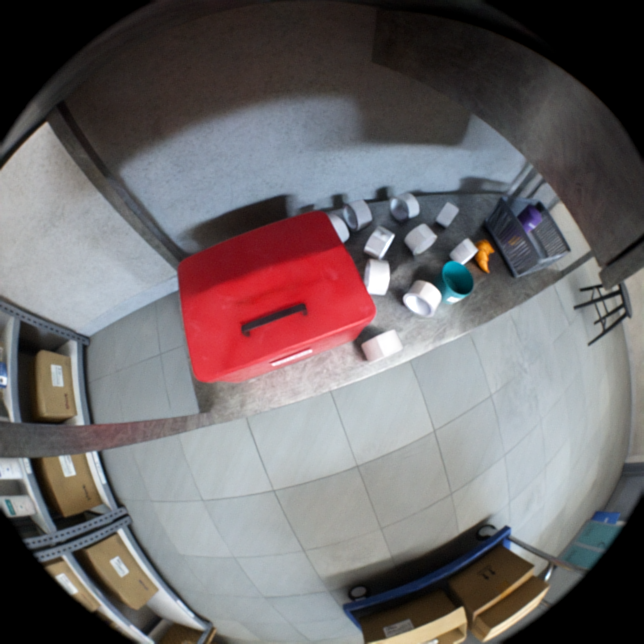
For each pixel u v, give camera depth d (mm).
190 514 598
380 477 662
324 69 267
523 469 616
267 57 210
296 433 709
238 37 141
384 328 600
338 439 703
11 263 191
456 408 722
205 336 391
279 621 393
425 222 706
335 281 419
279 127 402
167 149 334
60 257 368
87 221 355
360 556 558
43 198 182
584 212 84
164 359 774
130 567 318
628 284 634
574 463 559
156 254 630
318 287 415
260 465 676
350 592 460
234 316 401
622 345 744
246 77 246
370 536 588
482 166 649
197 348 384
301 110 370
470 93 126
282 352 385
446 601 254
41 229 240
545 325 808
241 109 322
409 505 623
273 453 689
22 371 412
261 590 484
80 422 582
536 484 576
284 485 656
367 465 676
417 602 315
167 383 749
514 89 69
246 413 540
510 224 575
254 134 400
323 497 643
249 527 599
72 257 407
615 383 657
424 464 668
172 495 618
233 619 367
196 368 374
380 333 597
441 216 645
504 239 635
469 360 771
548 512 488
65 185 217
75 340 679
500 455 652
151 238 478
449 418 713
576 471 534
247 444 696
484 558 364
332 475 667
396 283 637
